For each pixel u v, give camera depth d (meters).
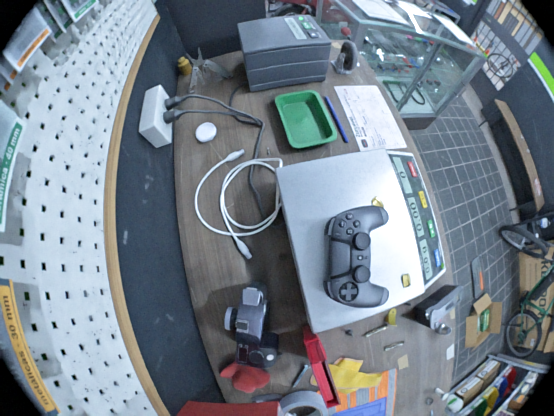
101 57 0.165
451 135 1.440
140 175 0.320
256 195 0.440
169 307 0.311
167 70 0.469
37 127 0.083
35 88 0.065
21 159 0.067
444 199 1.307
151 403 0.132
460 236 1.232
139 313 0.227
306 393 0.324
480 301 1.035
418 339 0.351
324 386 0.206
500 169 1.348
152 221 0.337
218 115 0.499
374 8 0.556
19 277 0.052
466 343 0.981
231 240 0.425
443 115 1.493
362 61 0.540
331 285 0.270
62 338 0.075
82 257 0.139
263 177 0.454
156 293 0.288
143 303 0.245
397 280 0.298
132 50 0.251
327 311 0.294
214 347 0.371
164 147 0.434
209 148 0.477
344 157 0.350
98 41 0.146
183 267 0.415
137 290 0.242
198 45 0.644
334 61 0.535
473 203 1.285
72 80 0.121
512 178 1.293
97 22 0.126
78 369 0.073
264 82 0.479
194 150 0.478
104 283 0.161
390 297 0.293
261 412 0.195
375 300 0.263
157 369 0.204
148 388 0.145
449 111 1.508
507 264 1.116
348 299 0.260
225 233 0.424
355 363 0.345
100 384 0.086
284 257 0.414
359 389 0.327
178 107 0.515
